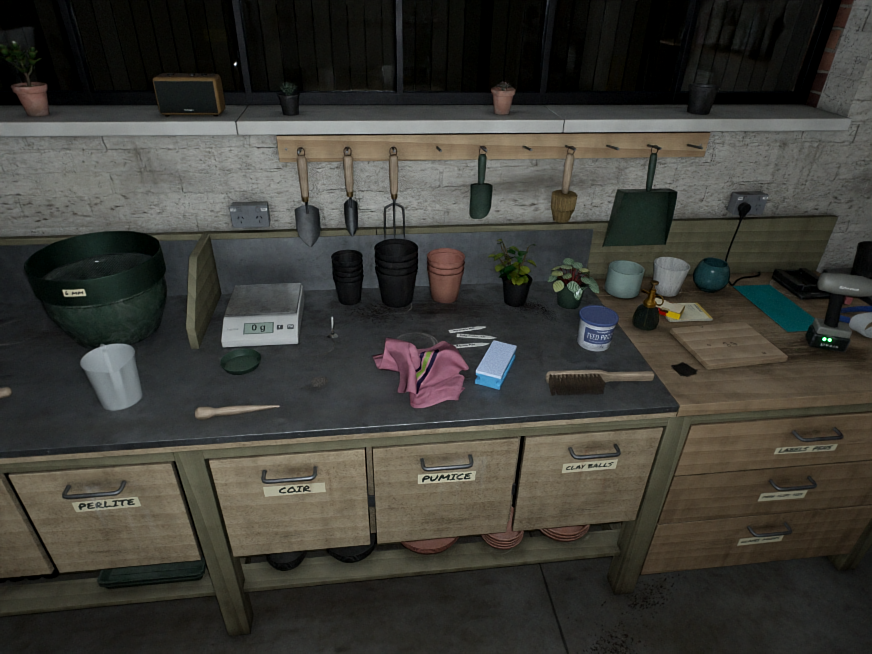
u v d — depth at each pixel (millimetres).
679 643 1834
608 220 2010
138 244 1763
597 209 1982
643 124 1813
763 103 2069
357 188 1837
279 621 1867
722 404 1503
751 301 1972
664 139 1859
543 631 1858
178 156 1717
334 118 1718
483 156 1768
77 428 1362
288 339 1673
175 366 1582
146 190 1758
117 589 1748
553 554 1888
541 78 1927
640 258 2076
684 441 1604
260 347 1670
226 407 1406
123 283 1524
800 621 1906
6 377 1523
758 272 2168
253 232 1844
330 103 1886
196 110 1683
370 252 1929
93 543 1522
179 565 1804
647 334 1779
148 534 1530
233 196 1801
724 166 1956
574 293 1839
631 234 1973
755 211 2016
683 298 1986
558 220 1885
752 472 1710
